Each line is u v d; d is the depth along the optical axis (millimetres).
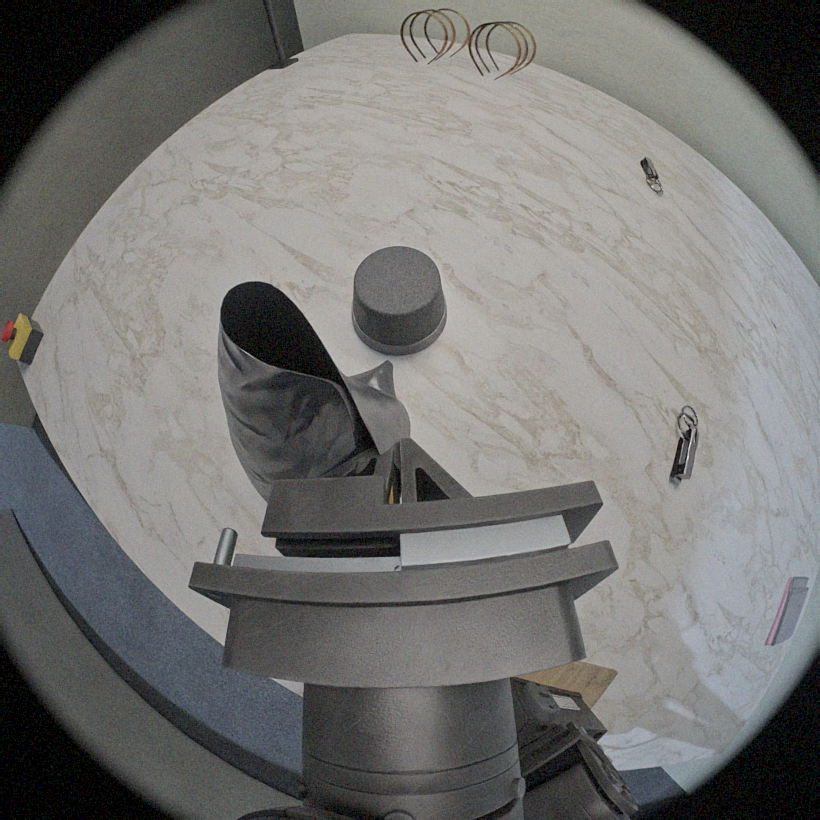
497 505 71
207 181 339
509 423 273
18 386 919
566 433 271
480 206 319
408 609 58
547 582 56
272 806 623
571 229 316
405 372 281
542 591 58
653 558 247
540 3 270
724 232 341
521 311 293
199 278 302
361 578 60
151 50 503
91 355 287
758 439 269
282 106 380
